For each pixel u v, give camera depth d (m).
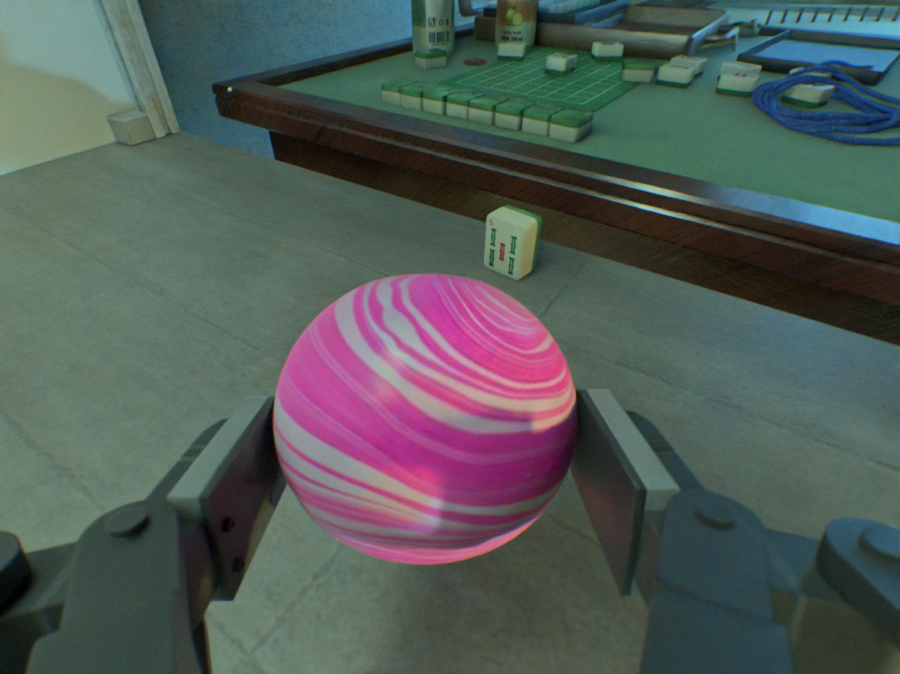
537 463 0.087
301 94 0.570
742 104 0.570
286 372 0.096
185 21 0.967
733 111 0.549
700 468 0.210
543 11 0.822
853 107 0.558
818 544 0.069
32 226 0.383
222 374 0.256
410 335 0.084
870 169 0.418
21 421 0.232
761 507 0.196
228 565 0.082
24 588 0.065
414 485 0.081
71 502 0.199
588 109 0.548
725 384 0.248
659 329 0.282
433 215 0.394
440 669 0.154
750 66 0.626
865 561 0.060
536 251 0.318
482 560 0.180
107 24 0.478
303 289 0.315
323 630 0.162
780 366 0.257
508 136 0.489
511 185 0.433
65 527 0.191
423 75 0.689
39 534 0.189
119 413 0.236
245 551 0.089
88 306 0.302
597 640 0.160
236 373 0.256
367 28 1.335
